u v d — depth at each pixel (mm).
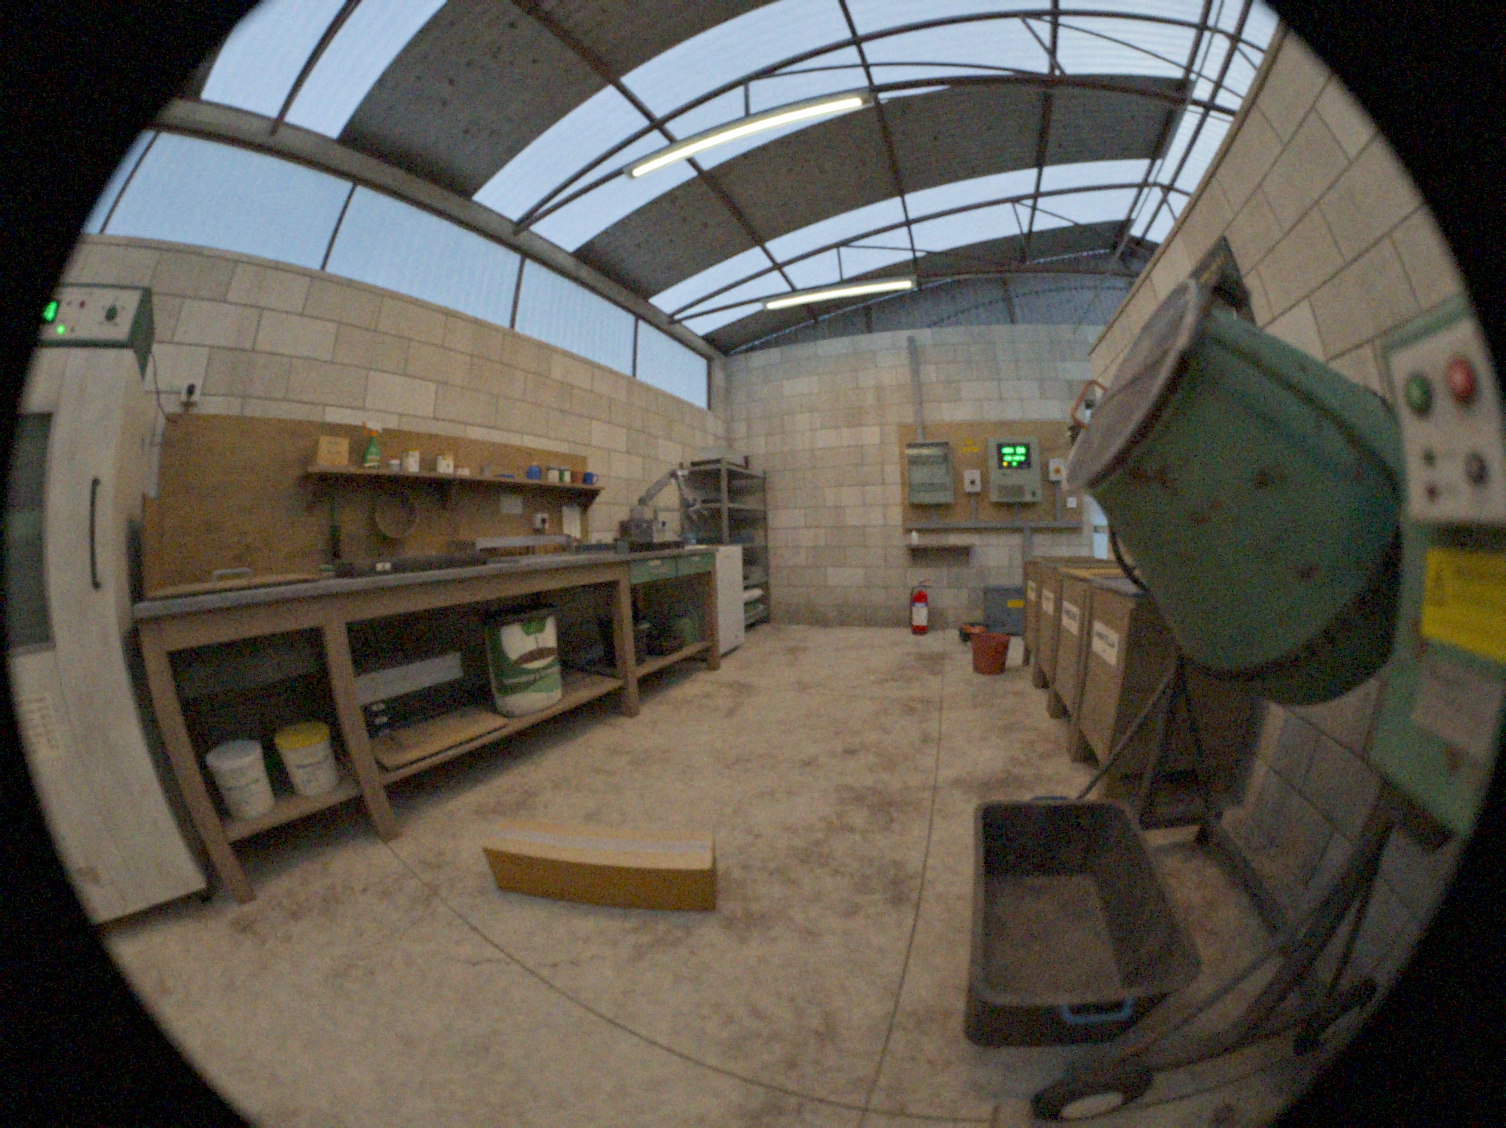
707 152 1936
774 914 896
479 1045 398
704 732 2050
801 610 4616
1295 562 288
